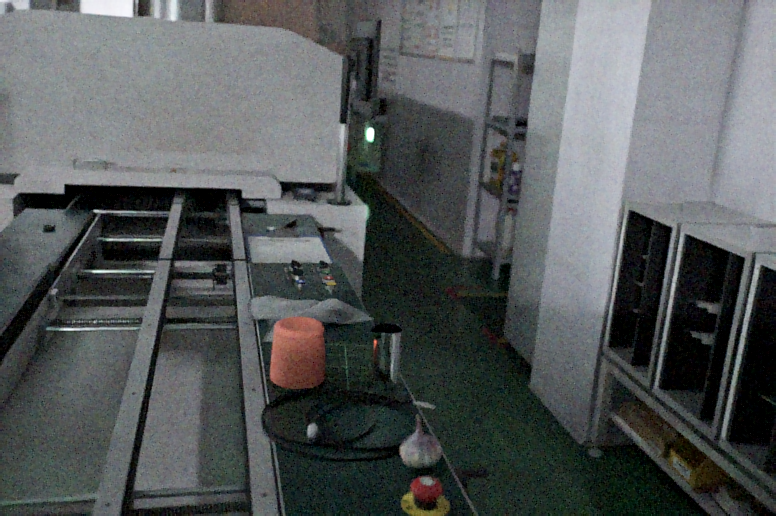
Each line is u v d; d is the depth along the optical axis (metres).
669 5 2.595
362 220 2.704
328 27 12.397
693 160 2.775
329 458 1.041
